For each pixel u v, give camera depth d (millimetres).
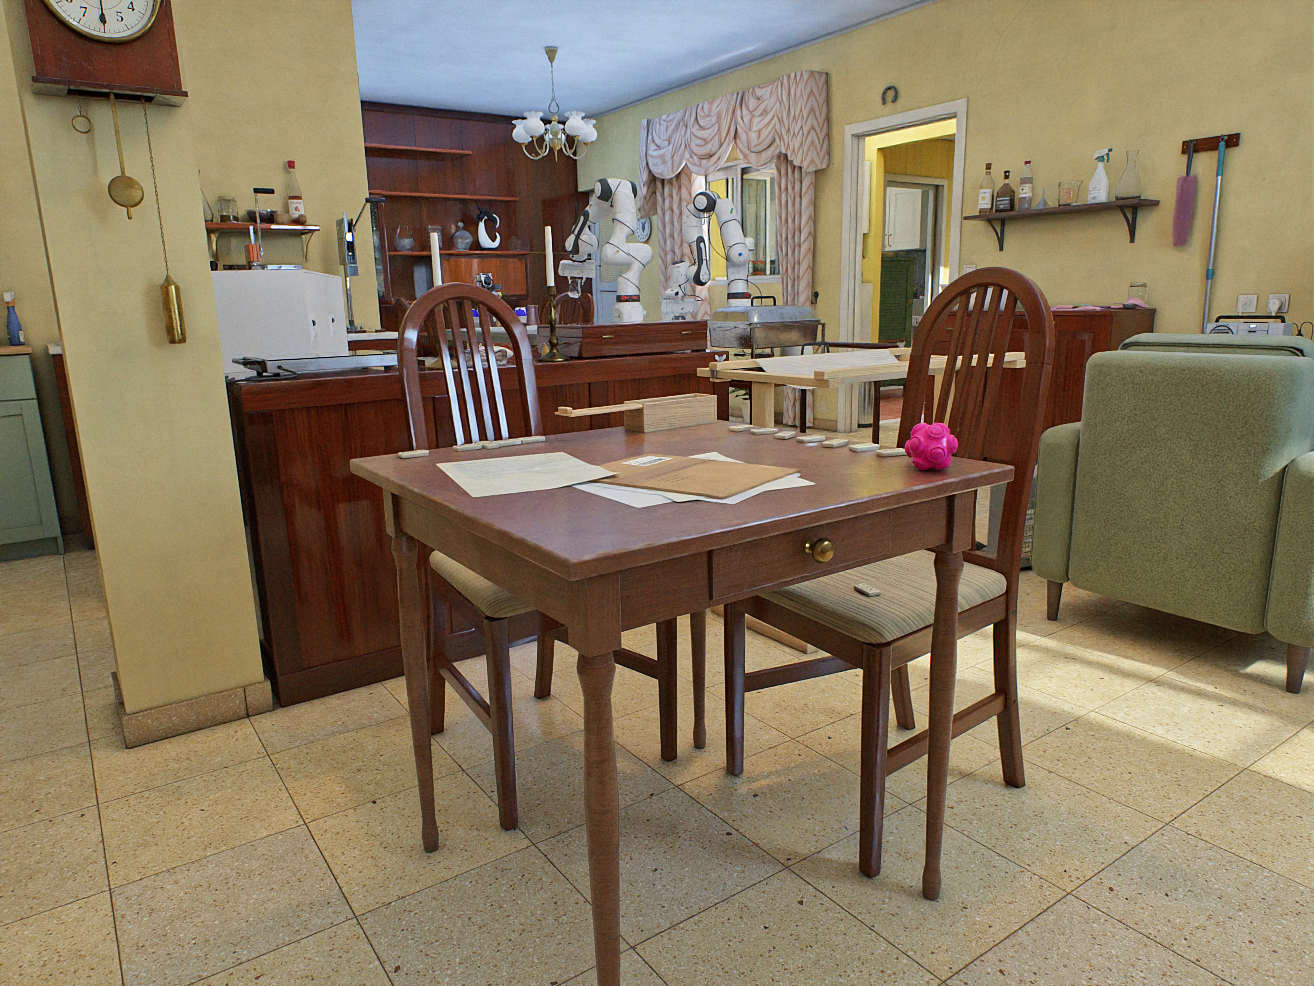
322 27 4278
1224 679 2264
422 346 6641
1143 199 4316
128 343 1916
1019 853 1588
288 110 4255
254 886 1548
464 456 1492
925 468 1277
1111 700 2166
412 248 8039
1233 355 2191
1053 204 4857
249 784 1879
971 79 5153
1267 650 2435
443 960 1363
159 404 1970
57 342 3597
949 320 5008
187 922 1461
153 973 1351
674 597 1036
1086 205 4499
